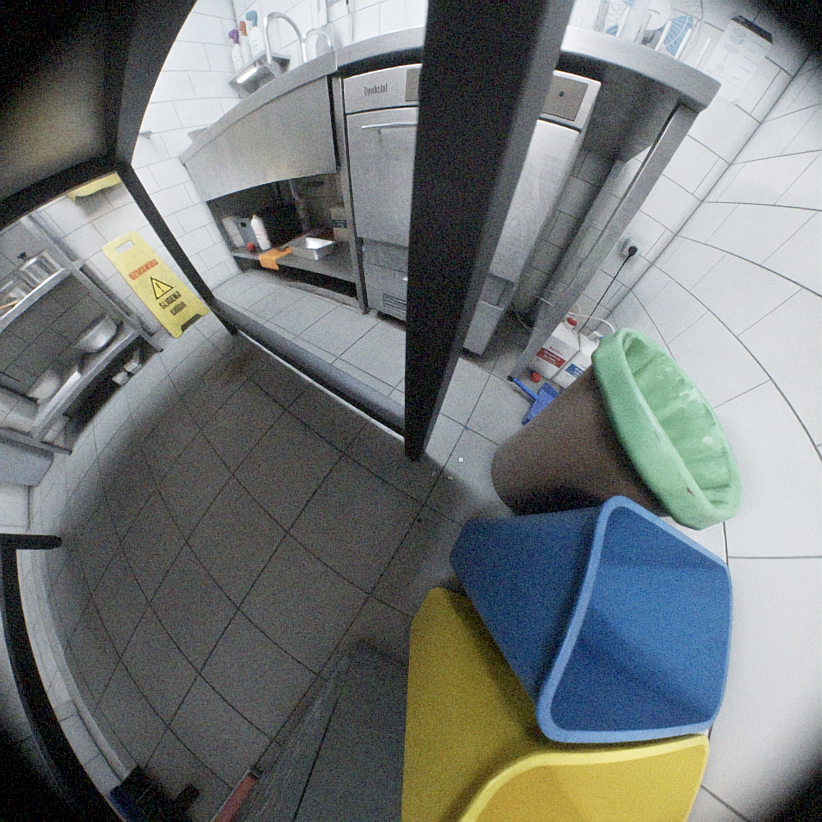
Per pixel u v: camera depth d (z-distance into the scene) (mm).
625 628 166
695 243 264
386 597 399
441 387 221
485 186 59
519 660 97
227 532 397
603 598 237
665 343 373
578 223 546
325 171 360
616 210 218
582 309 830
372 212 441
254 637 278
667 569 164
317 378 439
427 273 113
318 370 436
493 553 265
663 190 272
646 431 141
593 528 125
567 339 644
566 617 94
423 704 126
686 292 307
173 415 519
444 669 154
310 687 244
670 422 255
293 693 223
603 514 122
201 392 589
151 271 465
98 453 345
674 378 236
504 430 673
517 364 696
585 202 467
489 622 166
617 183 350
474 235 81
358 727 124
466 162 53
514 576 184
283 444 554
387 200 396
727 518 92
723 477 136
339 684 190
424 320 148
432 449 611
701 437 190
